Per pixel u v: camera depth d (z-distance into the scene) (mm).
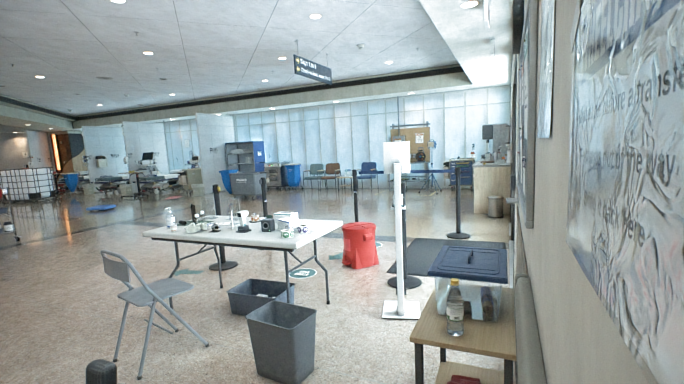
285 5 4995
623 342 205
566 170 410
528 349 664
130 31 5712
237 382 2148
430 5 3809
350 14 5456
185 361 2395
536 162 836
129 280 2154
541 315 675
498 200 6244
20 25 5236
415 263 4106
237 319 2961
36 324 3055
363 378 2126
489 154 7981
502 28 4720
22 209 10803
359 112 11453
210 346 2566
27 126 14144
